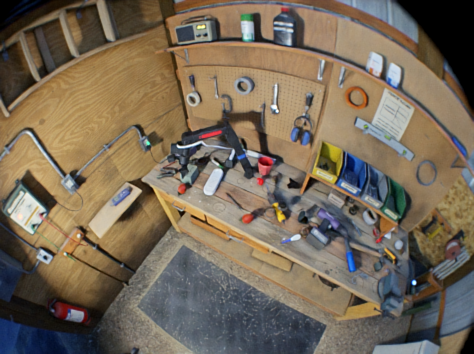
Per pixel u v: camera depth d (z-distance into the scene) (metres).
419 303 0.914
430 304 0.564
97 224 1.112
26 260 0.720
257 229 1.008
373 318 1.187
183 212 1.974
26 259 0.719
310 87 0.691
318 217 0.992
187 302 1.664
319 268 0.831
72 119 0.708
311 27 0.402
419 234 0.727
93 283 1.368
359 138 0.722
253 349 1.341
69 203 0.932
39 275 0.836
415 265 0.972
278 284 1.477
